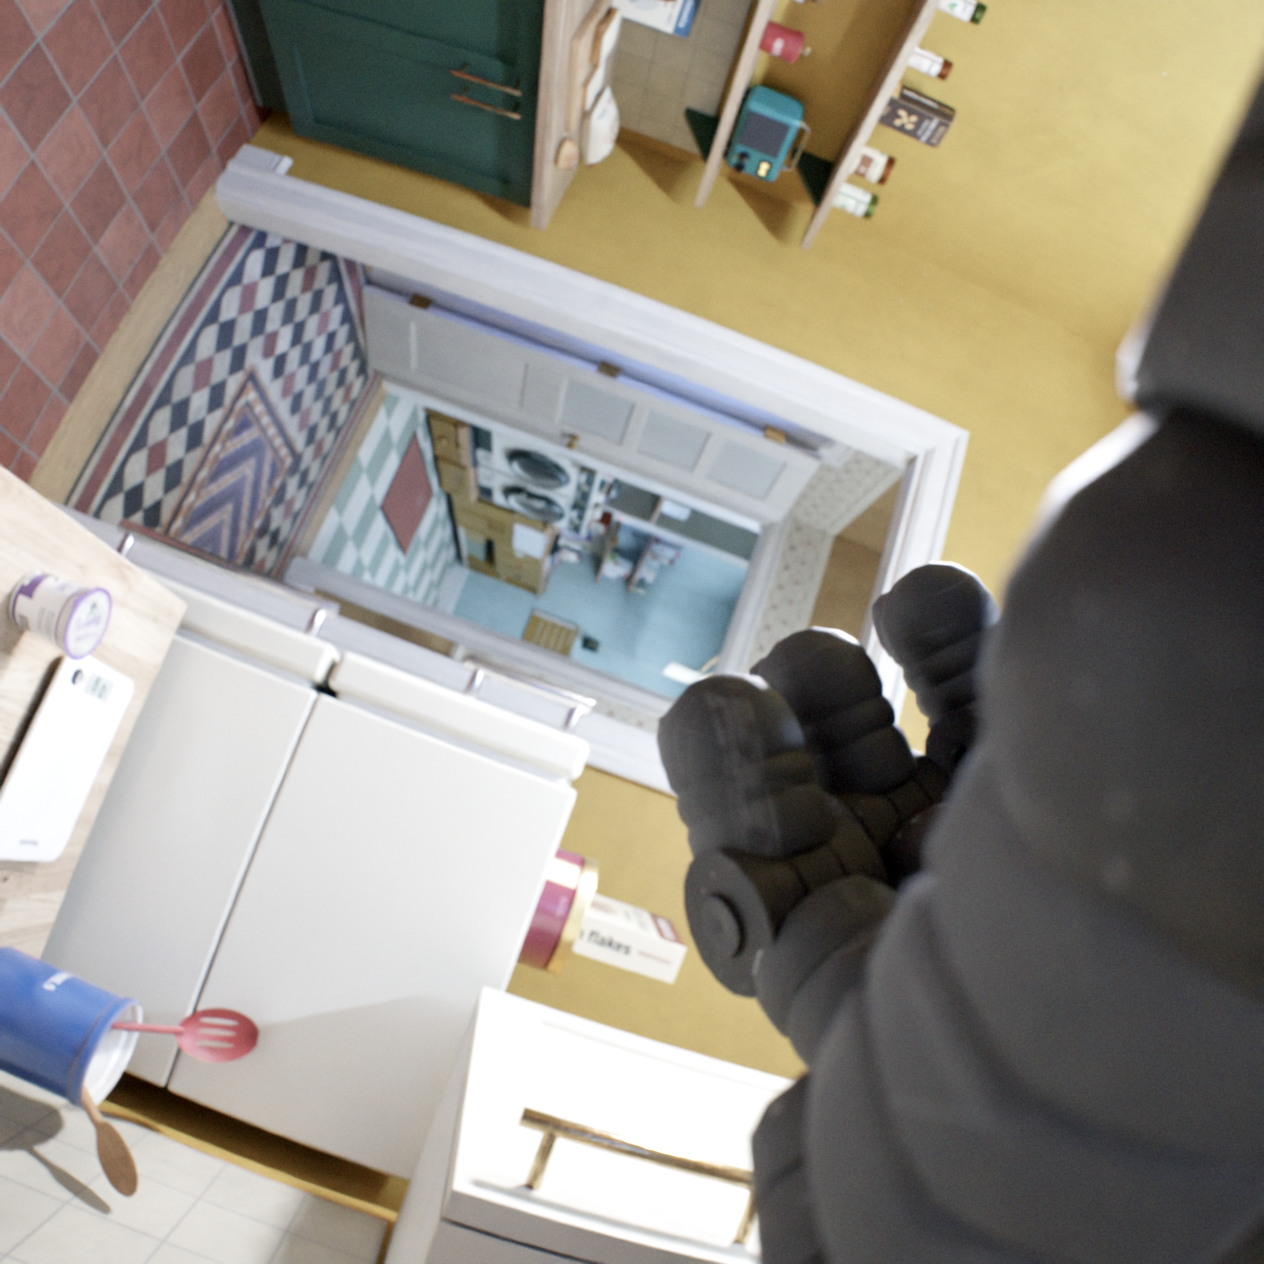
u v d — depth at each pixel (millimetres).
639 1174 540
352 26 1704
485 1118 531
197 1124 963
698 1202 519
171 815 1003
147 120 1728
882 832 73
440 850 1048
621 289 2196
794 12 1784
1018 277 2331
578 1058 820
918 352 2333
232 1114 935
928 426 2260
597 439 3883
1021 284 2352
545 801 1081
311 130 2085
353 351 3655
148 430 2302
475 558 8166
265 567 3622
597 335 2249
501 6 1567
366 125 2025
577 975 1835
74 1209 678
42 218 1552
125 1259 642
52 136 1480
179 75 1760
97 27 1460
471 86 1797
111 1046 849
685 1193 529
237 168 2120
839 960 56
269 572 3691
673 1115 719
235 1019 935
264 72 1996
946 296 2397
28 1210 649
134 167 1760
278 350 2932
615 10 1686
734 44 1914
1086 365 2429
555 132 1844
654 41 1977
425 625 3942
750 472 3792
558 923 1107
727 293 2277
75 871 968
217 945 985
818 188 2156
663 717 75
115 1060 844
